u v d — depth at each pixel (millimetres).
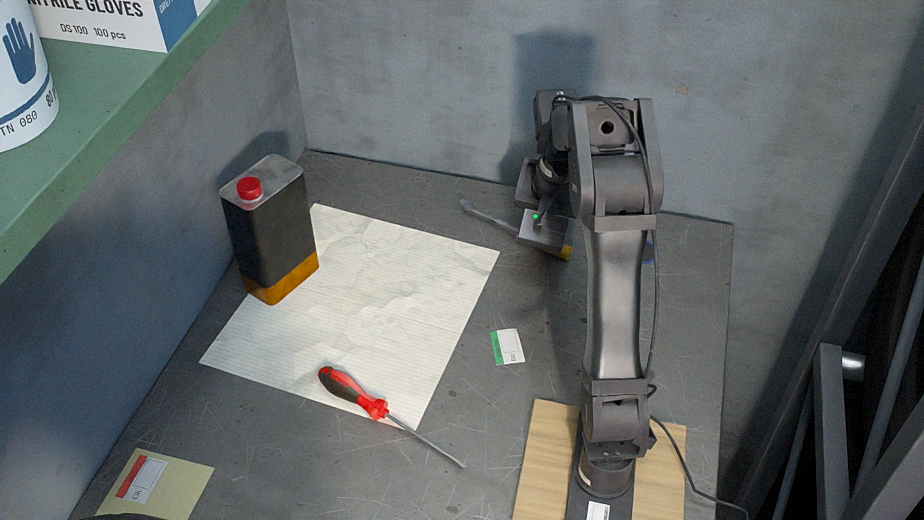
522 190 1276
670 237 1355
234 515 1021
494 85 1343
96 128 618
